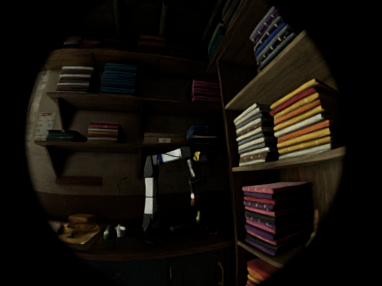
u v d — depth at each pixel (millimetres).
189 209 1211
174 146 1049
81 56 1134
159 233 834
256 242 559
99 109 1213
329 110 348
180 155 799
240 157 773
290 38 420
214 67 1232
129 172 1172
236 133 761
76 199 1013
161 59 1269
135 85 1138
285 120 469
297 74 526
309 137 376
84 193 1041
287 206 516
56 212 940
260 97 709
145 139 1021
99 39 1139
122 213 1075
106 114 1249
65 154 1075
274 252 453
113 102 1116
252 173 766
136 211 1105
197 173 747
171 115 1401
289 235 487
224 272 646
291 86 609
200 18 1228
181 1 754
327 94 372
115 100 1089
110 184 1110
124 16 1155
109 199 1078
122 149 1062
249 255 640
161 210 1154
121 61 1254
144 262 580
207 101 1264
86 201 1029
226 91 873
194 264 627
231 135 796
